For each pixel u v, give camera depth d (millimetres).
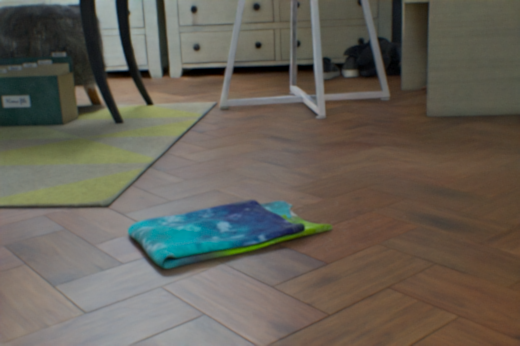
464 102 2064
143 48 3681
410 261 930
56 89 2165
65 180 1455
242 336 738
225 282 887
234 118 2222
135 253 1009
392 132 1862
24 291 887
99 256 1003
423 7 2653
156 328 766
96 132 2036
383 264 924
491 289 830
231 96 2790
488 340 706
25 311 826
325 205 1209
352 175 1413
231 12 3578
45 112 2191
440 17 2002
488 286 839
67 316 807
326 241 1024
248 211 1130
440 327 739
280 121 2123
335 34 3554
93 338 749
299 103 2500
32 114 2198
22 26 2319
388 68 3284
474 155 1544
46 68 2244
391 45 3306
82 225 1156
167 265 939
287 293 844
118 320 790
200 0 3578
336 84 3049
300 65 4120
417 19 2668
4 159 1702
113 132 2023
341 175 1417
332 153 1631
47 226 1159
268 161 1576
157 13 3653
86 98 2941
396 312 779
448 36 2015
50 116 2193
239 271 923
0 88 2184
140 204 1267
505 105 2054
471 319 754
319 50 2132
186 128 2036
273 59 3624
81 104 2748
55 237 1099
